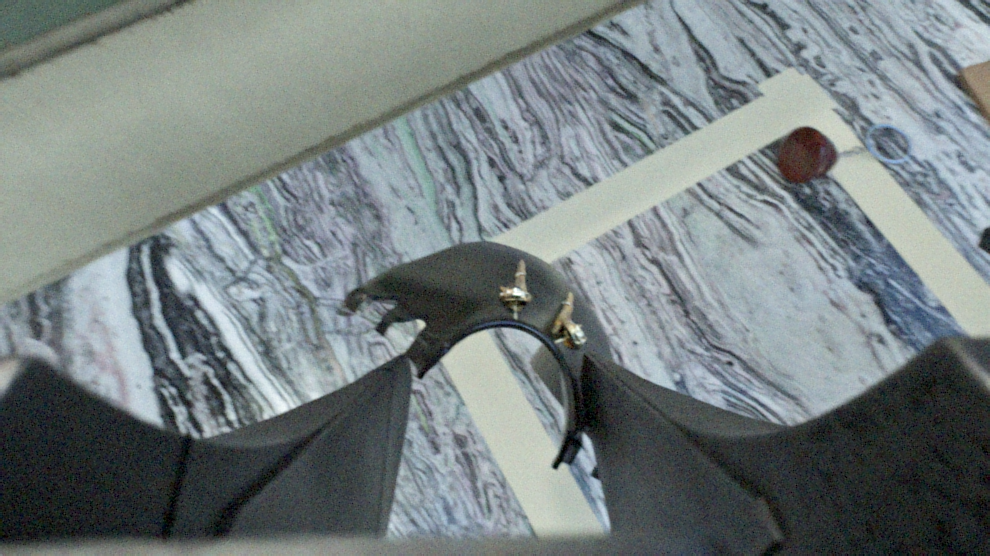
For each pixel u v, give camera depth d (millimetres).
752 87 365
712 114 359
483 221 338
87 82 359
